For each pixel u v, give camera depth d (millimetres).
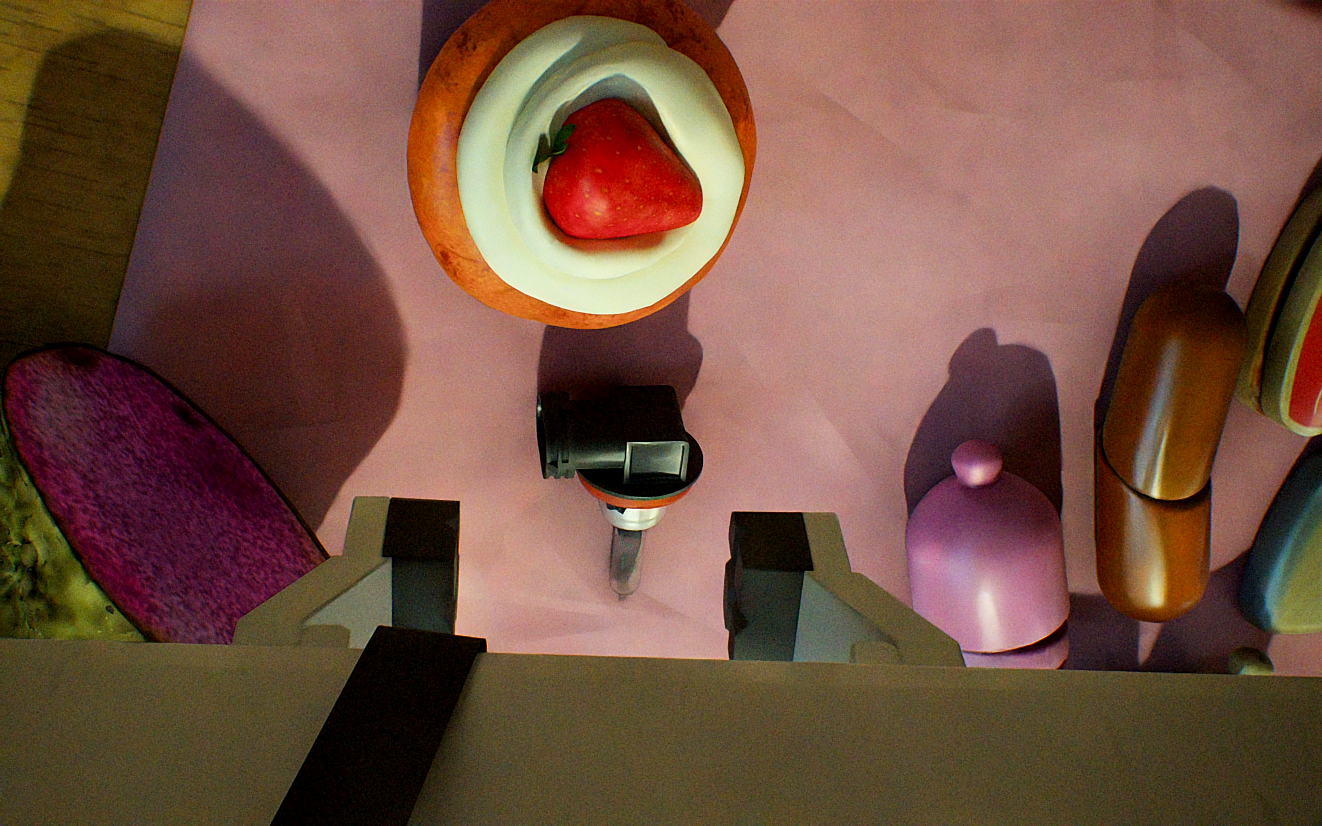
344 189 420
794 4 439
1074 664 533
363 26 409
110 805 183
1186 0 472
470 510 456
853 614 236
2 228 399
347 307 429
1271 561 530
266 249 419
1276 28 483
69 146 398
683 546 479
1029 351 492
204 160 408
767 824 187
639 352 456
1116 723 205
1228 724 206
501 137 365
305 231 420
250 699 199
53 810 182
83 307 410
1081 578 523
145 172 405
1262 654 525
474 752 194
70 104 395
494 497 457
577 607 475
